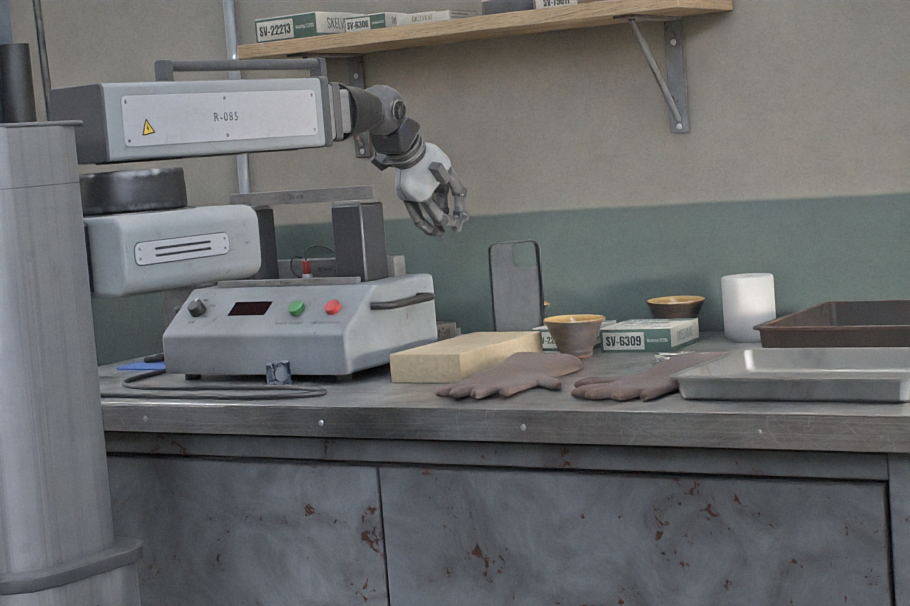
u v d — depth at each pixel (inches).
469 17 103.46
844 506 75.32
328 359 95.63
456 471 85.70
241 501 93.17
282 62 91.90
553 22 100.94
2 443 72.47
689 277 106.56
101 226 77.03
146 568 97.40
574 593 82.98
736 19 102.99
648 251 107.81
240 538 93.52
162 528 96.40
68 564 73.74
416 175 100.89
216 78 124.03
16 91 116.46
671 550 79.98
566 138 109.87
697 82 104.76
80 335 74.93
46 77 120.02
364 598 89.61
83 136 80.64
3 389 72.29
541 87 110.37
